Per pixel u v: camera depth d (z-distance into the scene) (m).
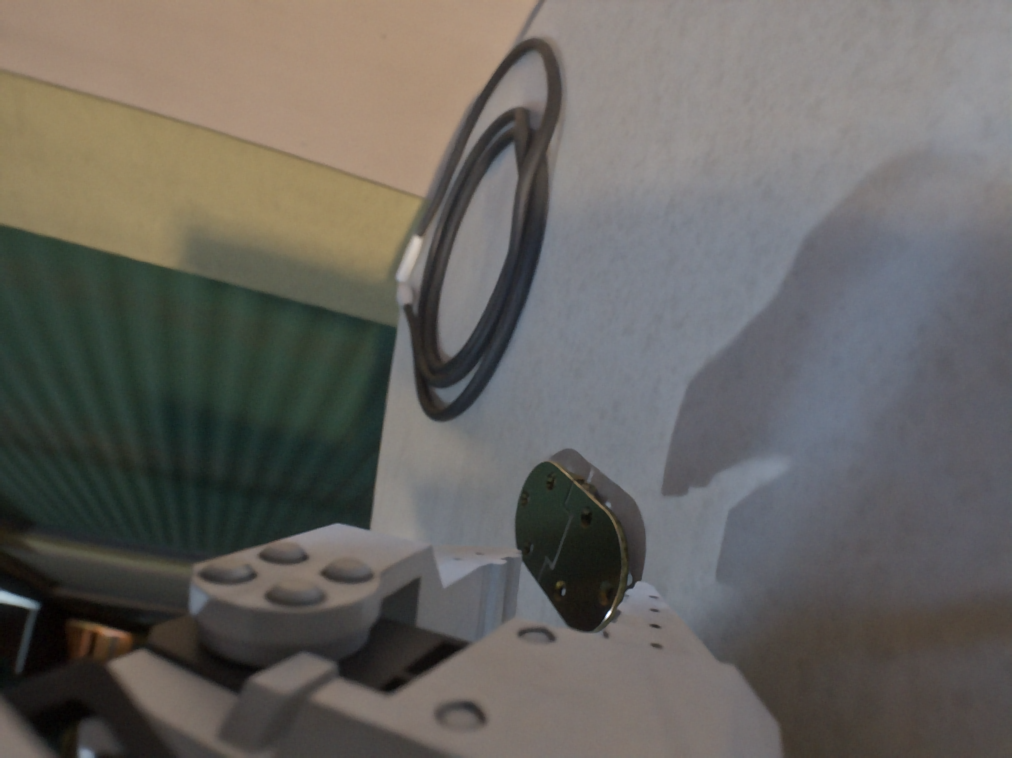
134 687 0.053
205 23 0.470
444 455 0.336
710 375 0.154
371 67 0.514
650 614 0.102
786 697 0.108
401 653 0.068
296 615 0.059
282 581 0.062
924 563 0.092
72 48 0.481
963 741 0.077
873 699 0.093
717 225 0.165
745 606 0.124
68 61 0.493
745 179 0.158
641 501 0.167
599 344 0.209
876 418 0.107
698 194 0.176
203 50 0.494
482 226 0.377
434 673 0.056
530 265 0.276
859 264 0.118
